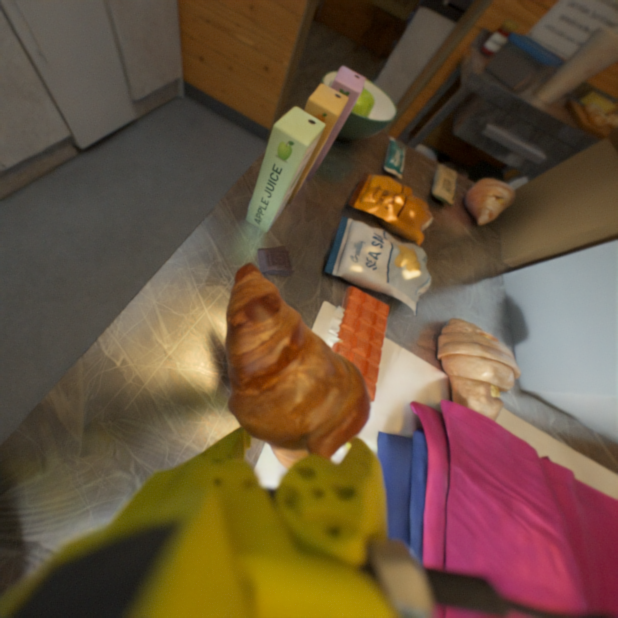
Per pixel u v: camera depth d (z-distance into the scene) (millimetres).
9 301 961
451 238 352
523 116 815
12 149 1035
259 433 86
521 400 253
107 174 1355
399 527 170
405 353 244
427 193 392
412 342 253
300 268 263
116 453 159
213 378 193
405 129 1301
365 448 89
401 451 188
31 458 148
